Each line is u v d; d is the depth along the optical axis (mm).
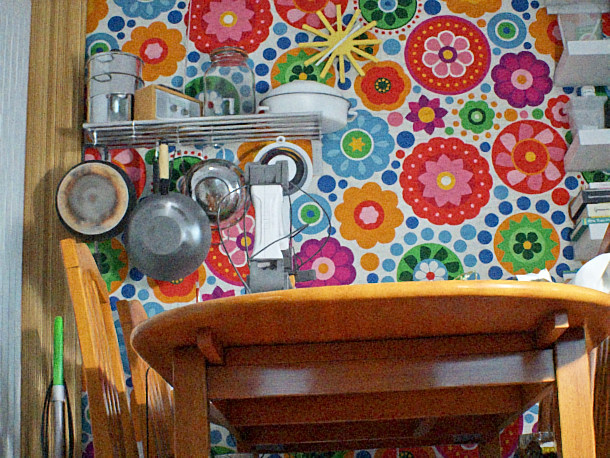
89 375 2263
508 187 3896
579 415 2025
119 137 3858
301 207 3903
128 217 3685
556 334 1955
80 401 3733
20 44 3754
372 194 3906
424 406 2444
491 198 3888
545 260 3825
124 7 4125
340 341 2094
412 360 2079
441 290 1759
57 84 4003
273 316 1851
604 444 2262
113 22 4110
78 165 3707
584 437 2015
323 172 3933
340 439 2882
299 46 4026
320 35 4034
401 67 4024
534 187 3893
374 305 1801
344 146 3955
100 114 3779
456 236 3857
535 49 4026
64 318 3782
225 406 2394
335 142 3959
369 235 3869
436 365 2075
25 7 3840
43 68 4022
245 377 2082
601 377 2400
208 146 3796
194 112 3885
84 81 4048
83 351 2276
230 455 2271
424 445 3258
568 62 3778
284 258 2676
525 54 4022
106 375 2440
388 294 1758
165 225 3599
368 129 3968
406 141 3952
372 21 4075
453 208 3883
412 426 2862
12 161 3620
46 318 3786
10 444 3407
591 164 3831
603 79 3926
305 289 1774
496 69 4011
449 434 2875
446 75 4011
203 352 1973
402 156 3938
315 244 3867
